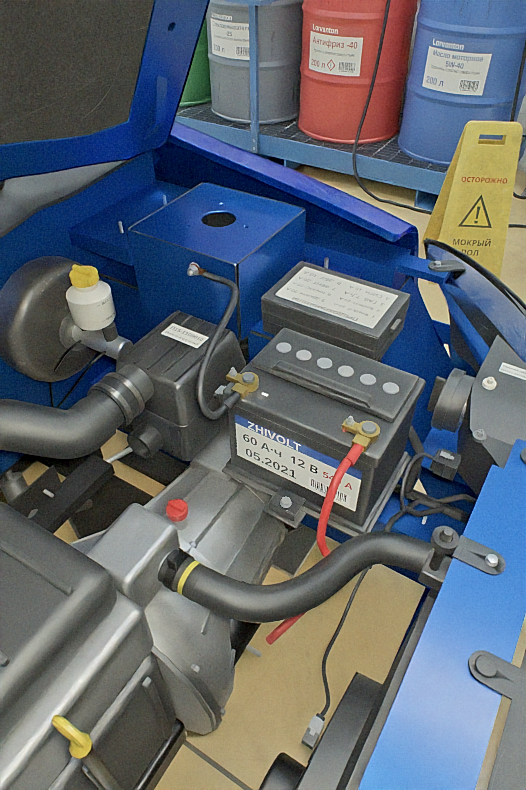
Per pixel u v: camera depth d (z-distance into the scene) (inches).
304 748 46.21
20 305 34.39
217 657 29.69
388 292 35.75
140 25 30.65
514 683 19.97
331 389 30.15
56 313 35.96
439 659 20.71
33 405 28.52
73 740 18.53
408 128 114.38
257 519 35.99
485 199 88.41
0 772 20.23
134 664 25.71
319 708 48.37
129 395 30.77
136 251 36.82
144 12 30.15
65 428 28.43
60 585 21.96
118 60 31.43
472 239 91.45
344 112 117.10
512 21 95.05
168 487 37.12
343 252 39.57
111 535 26.35
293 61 124.43
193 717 31.41
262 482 34.44
